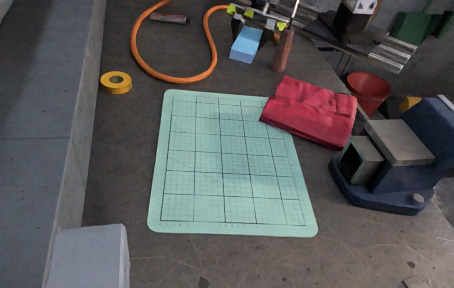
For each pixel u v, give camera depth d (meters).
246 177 0.590
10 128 0.360
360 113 0.777
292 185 0.592
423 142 0.553
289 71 0.871
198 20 1.006
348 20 0.970
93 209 0.508
